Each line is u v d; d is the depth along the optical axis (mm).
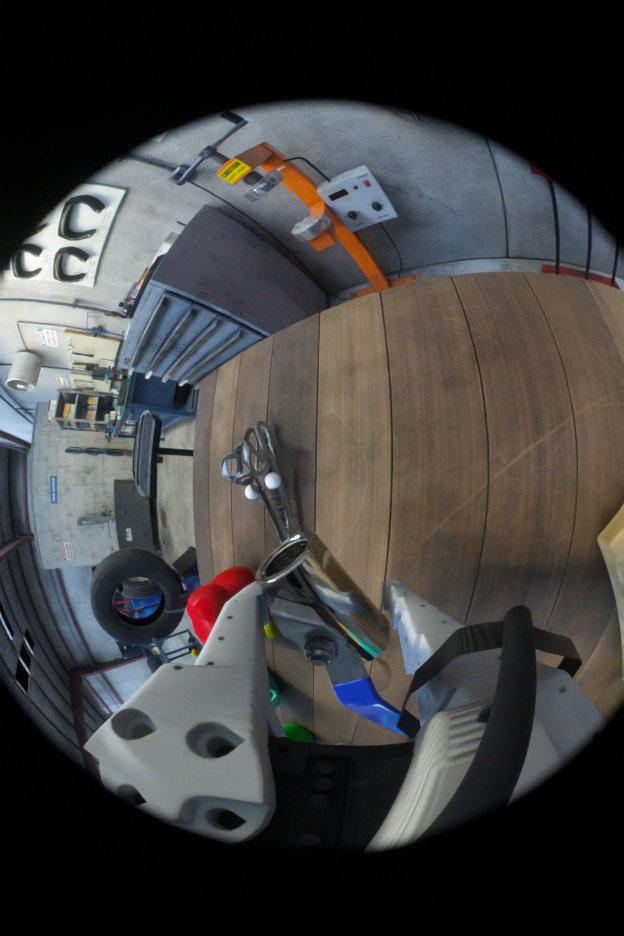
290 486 172
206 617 132
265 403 191
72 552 2147
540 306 61
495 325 83
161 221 356
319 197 361
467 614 95
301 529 165
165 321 557
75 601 5852
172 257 373
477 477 98
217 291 553
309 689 162
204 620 132
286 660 180
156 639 1346
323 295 1095
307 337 164
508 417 86
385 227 574
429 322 107
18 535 3424
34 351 617
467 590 97
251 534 202
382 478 129
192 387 1828
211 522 251
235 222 501
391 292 120
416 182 262
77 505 2344
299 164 230
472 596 95
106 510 2615
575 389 59
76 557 2204
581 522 59
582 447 60
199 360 911
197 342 703
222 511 233
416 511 117
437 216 423
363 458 136
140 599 2657
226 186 289
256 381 201
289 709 183
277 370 183
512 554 84
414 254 718
